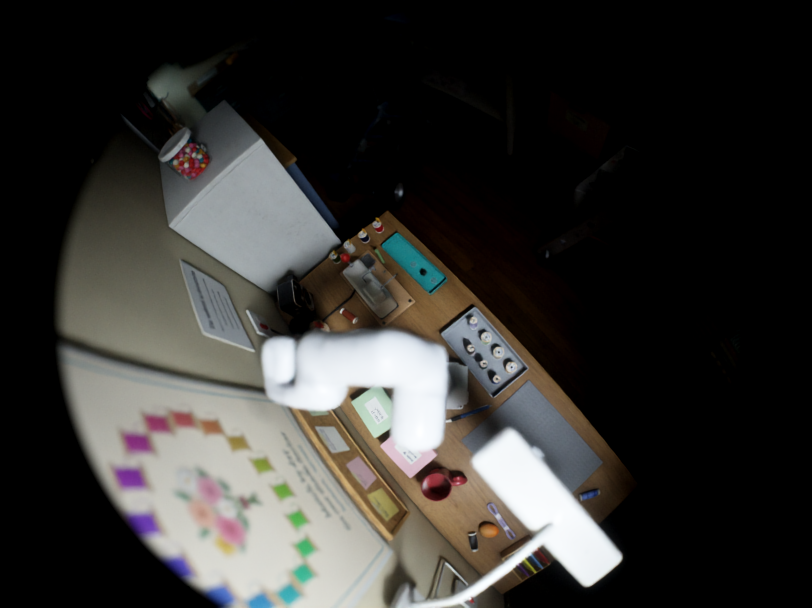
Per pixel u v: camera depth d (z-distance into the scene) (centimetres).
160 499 21.0
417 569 51.4
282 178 81.5
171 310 48.6
